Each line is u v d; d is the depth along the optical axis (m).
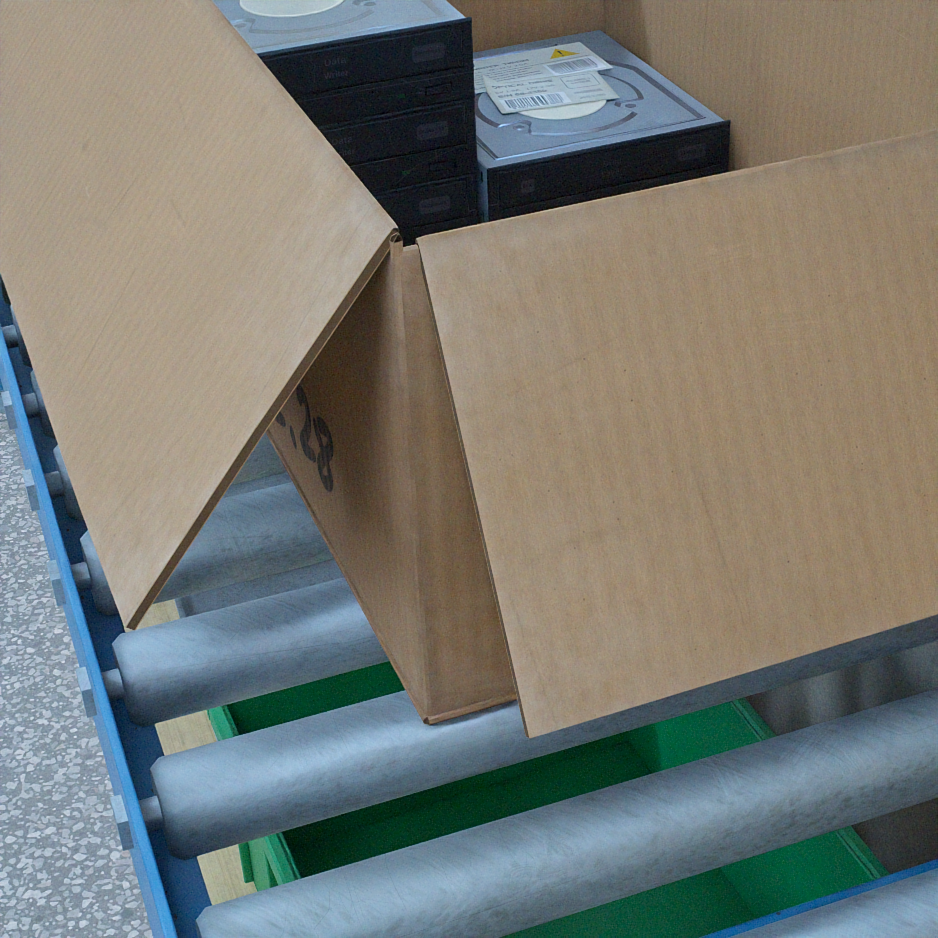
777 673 0.665
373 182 0.885
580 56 1.040
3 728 1.740
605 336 0.531
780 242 0.548
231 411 0.544
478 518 0.523
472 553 0.583
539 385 0.525
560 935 1.210
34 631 1.868
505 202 0.920
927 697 0.623
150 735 0.726
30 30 0.851
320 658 0.680
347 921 0.551
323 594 0.687
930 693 0.627
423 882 0.560
